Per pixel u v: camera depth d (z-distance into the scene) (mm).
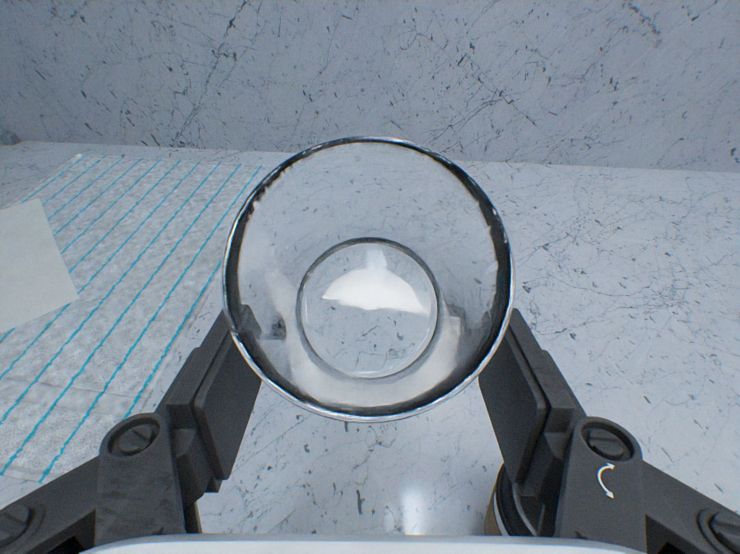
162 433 77
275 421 343
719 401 348
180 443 81
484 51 538
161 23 566
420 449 324
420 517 289
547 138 613
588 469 70
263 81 607
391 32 536
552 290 446
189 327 417
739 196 568
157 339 404
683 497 72
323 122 642
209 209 567
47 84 658
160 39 582
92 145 728
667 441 324
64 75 642
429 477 308
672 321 411
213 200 583
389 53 555
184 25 564
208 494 303
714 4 470
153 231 533
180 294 448
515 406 95
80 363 385
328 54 567
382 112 618
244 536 57
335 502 297
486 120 605
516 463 94
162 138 704
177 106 656
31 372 379
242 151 699
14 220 557
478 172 631
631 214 544
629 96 555
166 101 652
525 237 513
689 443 323
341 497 300
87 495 72
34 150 719
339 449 325
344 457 321
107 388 365
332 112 628
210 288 454
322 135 659
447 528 284
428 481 306
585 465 71
